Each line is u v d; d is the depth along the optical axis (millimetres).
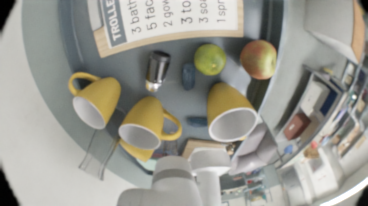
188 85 228
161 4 144
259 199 2311
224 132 214
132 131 236
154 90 218
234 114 237
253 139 1299
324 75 858
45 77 118
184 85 230
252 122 181
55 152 130
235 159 1288
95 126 190
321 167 1227
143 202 90
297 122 1270
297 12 646
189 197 107
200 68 184
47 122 124
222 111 158
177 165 184
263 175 2961
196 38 189
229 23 163
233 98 168
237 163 1388
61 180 113
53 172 99
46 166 84
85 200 161
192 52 206
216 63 172
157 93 264
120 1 130
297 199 1493
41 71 102
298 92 1370
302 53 965
